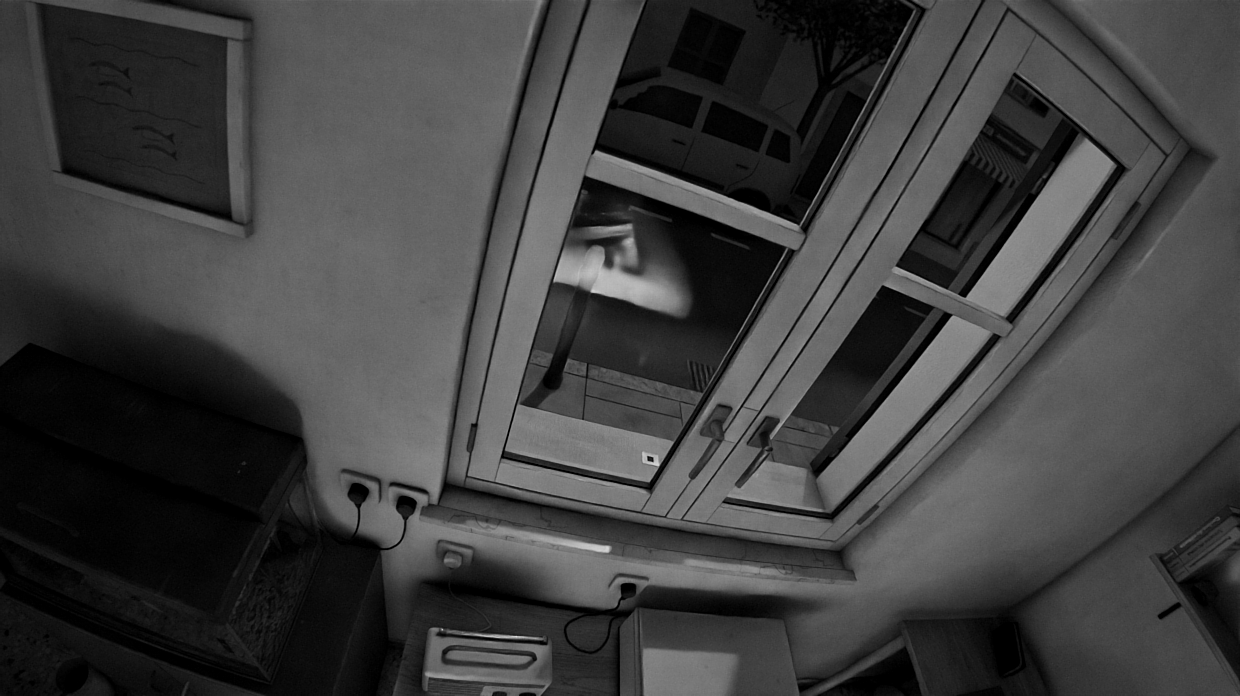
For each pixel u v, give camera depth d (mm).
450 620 1056
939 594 1336
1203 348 770
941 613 1447
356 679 934
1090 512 1132
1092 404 843
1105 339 738
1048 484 1008
